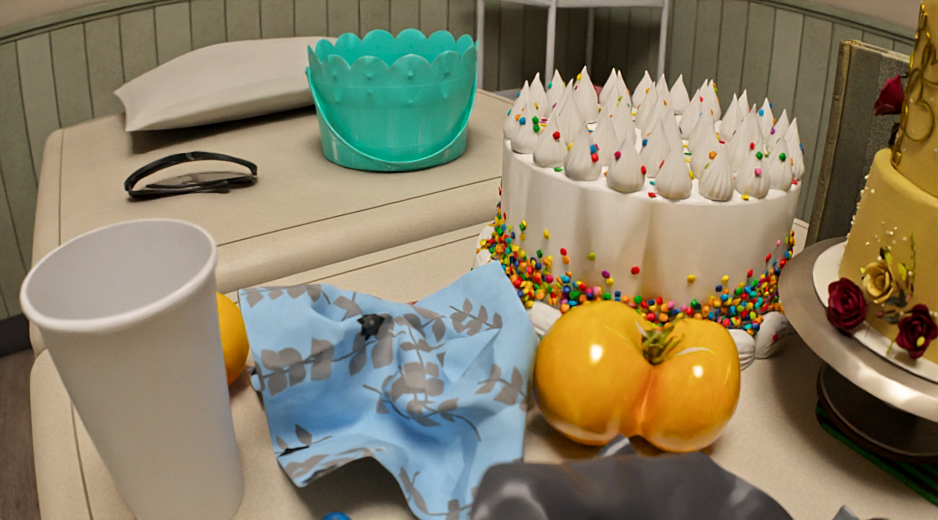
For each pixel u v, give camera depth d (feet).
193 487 0.843
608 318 1.051
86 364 0.685
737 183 1.235
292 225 1.914
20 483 3.579
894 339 0.913
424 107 2.201
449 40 2.560
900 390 0.860
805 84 5.250
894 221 0.938
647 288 1.286
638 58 6.879
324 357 1.047
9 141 4.273
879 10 4.407
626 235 1.252
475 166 2.357
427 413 1.020
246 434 1.118
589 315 1.053
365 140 2.236
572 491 0.684
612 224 1.254
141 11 4.573
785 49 5.318
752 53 5.639
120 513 0.913
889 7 4.315
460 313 1.336
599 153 1.329
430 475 1.040
